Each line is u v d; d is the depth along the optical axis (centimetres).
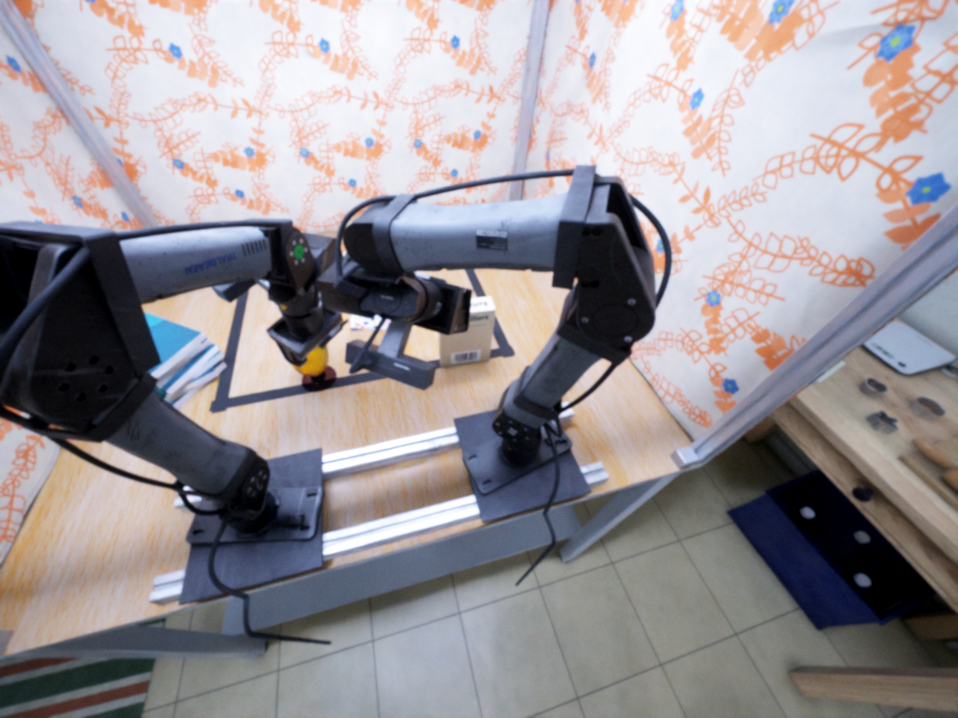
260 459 46.6
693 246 58.8
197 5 73.0
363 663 111.4
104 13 70.4
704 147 53.7
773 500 123.7
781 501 146.3
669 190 61.7
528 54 93.0
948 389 94.4
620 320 29.4
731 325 54.8
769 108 44.2
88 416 24.8
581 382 75.6
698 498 147.4
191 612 119.3
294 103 89.3
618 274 26.5
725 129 50.0
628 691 107.6
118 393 26.4
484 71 94.6
